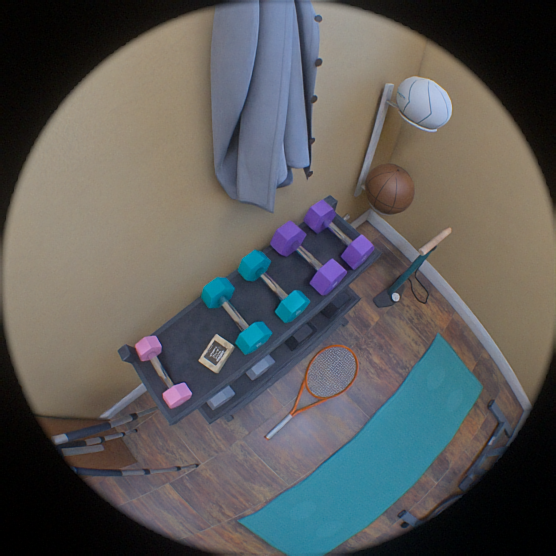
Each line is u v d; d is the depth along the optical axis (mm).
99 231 452
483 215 954
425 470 1028
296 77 323
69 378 661
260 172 459
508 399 1161
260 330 652
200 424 1206
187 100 377
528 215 692
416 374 1312
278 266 823
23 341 394
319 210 799
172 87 331
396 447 1129
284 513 961
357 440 1163
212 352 675
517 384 1127
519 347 1049
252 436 1190
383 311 1494
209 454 1130
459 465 1005
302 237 809
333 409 1256
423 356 1357
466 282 1300
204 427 1200
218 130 394
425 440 1128
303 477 1081
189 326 737
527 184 616
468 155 832
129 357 643
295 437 1190
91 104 240
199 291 965
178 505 946
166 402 598
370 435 1172
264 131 377
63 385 649
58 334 513
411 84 541
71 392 717
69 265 433
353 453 1130
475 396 1210
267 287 793
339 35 408
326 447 1161
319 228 849
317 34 251
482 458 913
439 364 1332
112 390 987
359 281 1577
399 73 669
